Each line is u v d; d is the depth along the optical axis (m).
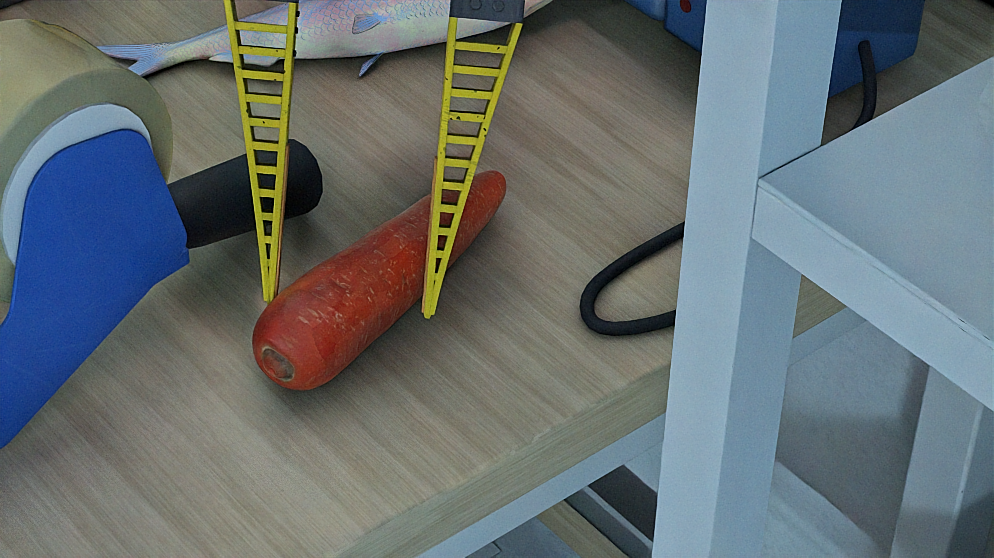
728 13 0.679
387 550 0.823
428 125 1.004
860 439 1.426
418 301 0.910
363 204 0.959
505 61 0.859
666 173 0.981
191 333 0.892
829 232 0.683
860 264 0.678
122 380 0.870
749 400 0.776
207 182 0.900
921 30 1.073
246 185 0.909
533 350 0.888
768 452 0.806
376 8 1.026
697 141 0.719
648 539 1.576
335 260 0.868
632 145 0.996
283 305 0.844
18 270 0.795
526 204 0.961
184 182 0.897
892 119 0.727
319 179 0.938
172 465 0.834
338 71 1.036
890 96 1.030
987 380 0.652
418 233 0.892
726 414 0.771
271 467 0.835
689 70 1.042
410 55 1.047
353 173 0.976
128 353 0.882
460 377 0.875
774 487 1.528
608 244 0.941
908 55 1.043
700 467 0.799
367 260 0.870
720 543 0.820
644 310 0.909
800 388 1.455
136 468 0.833
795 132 0.703
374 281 0.865
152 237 0.846
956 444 1.205
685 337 0.772
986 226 0.685
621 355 0.887
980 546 1.278
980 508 1.248
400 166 0.980
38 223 0.791
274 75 0.856
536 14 1.076
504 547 1.544
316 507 0.819
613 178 0.977
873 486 1.435
